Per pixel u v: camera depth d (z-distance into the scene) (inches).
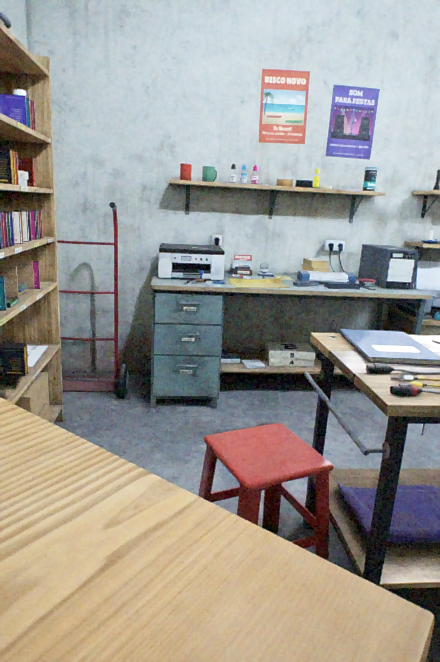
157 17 106.38
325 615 8.55
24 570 9.20
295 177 118.65
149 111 111.48
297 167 118.03
